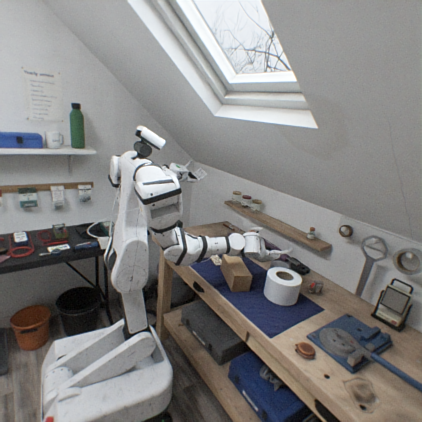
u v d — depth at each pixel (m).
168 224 1.045
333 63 0.695
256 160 1.551
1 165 1.727
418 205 0.960
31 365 1.808
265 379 1.466
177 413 1.620
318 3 0.592
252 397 1.420
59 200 1.930
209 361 1.677
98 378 1.334
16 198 1.830
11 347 1.919
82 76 1.806
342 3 0.561
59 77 1.738
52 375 1.350
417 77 0.591
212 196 2.327
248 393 1.445
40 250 1.696
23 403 1.583
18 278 2.002
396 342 1.126
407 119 0.695
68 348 1.498
